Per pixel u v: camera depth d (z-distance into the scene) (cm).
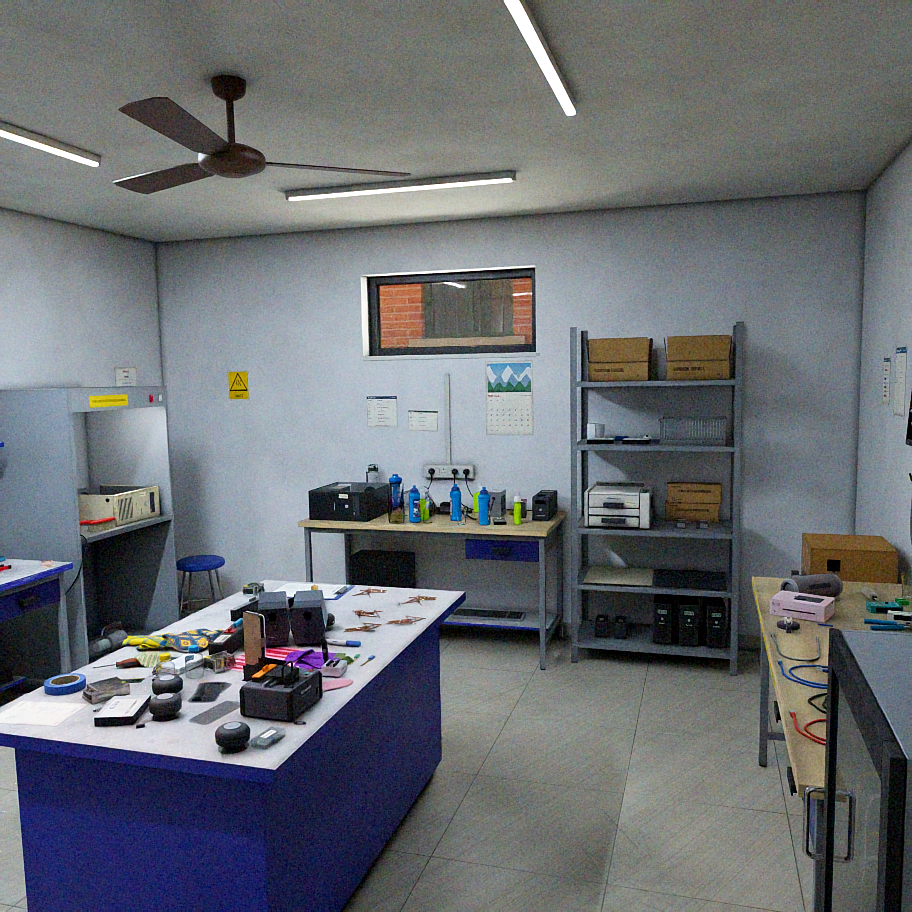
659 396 487.5
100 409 437.4
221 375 569.9
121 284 540.7
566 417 504.7
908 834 108.3
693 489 476.5
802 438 467.6
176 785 211.4
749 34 233.4
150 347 569.8
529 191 432.8
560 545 510.1
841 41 239.7
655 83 272.1
